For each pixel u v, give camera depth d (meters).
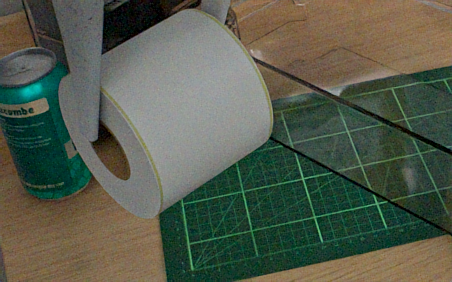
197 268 0.779
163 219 0.826
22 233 0.829
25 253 0.809
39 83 0.790
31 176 0.833
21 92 0.785
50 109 0.800
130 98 0.390
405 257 0.775
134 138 0.389
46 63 0.808
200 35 0.414
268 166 0.870
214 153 0.413
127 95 0.390
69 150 0.830
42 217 0.843
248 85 0.416
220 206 0.834
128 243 0.810
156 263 0.790
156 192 0.401
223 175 0.865
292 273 0.771
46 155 0.820
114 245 0.810
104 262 0.795
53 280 0.782
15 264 0.800
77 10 0.341
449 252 0.776
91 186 0.871
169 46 0.408
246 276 0.768
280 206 0.828
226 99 0.410
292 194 0.839
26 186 0.847
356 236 0.794
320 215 0.816
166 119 0.394
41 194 0.845
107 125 0.402
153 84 0.396
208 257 0.787
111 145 0.429
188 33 0.414
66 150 0.828
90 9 0.345
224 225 0.815
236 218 0.821
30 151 0.815
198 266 0.780
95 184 0.873
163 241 0.805
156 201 0.406
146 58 0.402
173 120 0.396
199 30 0.416
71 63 0.374
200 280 0.768
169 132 0.395
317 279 0.764
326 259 0.776
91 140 0.405
